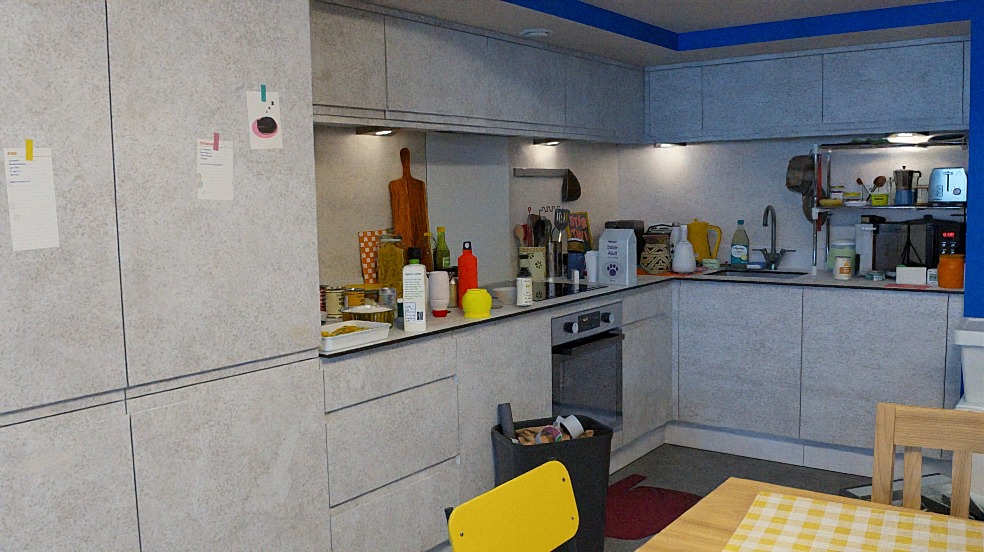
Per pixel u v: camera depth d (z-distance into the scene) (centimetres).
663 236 432.6
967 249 339.8
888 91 384.4
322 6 272.5
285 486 231.4
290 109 227.3
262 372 225.5
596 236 495.4
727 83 430.1
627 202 511.2
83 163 181.7
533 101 372.2
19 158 170.6
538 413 332.5
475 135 398.1
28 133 171.8
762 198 461.5
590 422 315.4
